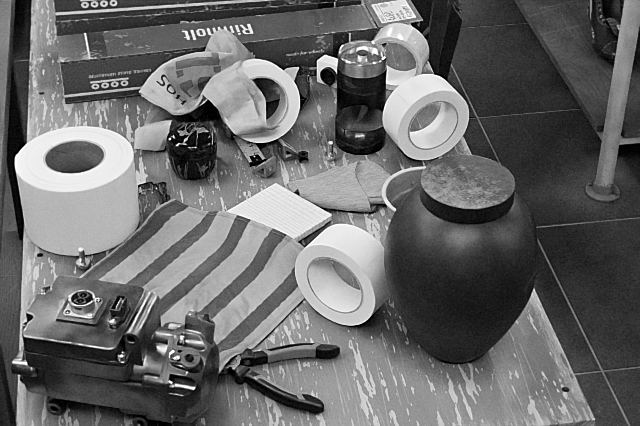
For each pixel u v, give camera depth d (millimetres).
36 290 1645
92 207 1662
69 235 1681
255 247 1696
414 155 1874
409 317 1471
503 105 3527
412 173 1672
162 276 1666
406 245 1425
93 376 1387
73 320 1391
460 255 1394
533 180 3237
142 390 1391
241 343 1562
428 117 1985
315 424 1457
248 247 1701
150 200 1805
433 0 2747
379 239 1735
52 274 1671
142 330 1377
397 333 1582
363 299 1547
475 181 1424
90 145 1733
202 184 1837
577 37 3464
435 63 2827
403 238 1430
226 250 1709
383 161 1886
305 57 2061
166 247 1714
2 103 1993
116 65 1991
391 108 1850
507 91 3587
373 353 1552
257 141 1882
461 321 1432
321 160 1888
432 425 1456
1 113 1969
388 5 2116
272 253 1682
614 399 2611
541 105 3528
